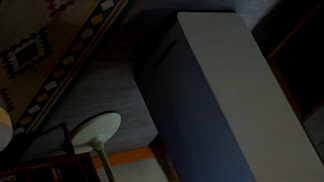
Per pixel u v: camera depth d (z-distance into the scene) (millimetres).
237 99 2504
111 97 2907
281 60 3511
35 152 2923
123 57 2644
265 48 3484
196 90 2477
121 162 3530
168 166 3831
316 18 3330
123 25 2423
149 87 2679
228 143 2377
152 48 2664
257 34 3323
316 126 3222
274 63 3423
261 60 2813
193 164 2517
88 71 2567
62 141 2997
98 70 2611
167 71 2587
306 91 3519
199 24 2623
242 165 2336
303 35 3423
